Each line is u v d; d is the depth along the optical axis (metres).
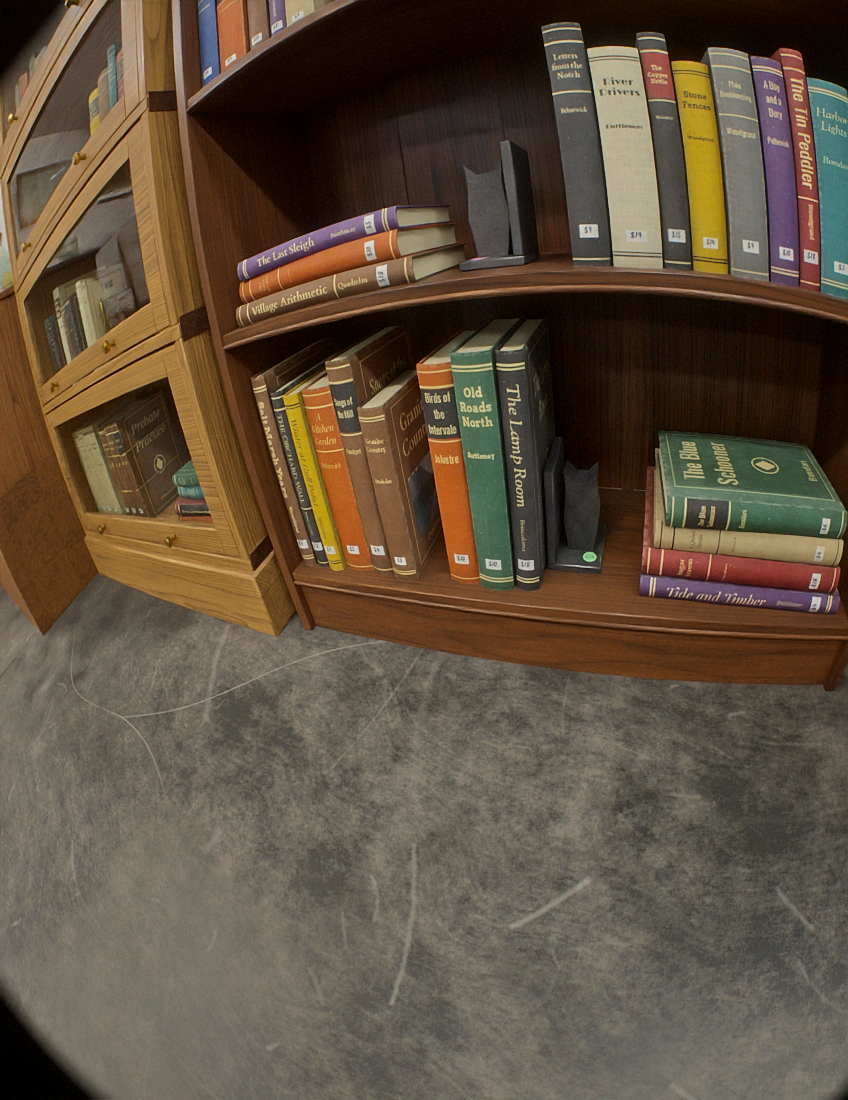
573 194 0.355
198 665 0.729
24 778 0.486
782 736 0.460
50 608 0.882
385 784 0.530
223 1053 0.237
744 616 0.494
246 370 0.579
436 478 0.569
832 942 0.236
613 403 0.693
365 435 0.557
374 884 0.425
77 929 0.302
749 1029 0.210
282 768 0.557
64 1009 0.199
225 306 0.519
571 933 0.355
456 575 0.634
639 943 0.328
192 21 0.287
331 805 0.510
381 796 0.517
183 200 0.459
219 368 0.601
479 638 0.654
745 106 0.240
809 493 0.440
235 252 0.515
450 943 0.365
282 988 0.316
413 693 0.641
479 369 0.471
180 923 0.359
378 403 0.552
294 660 0.719
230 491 0.653
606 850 0.421
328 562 0.710
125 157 0.383
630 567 0.605
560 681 0.619
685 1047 0.222
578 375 0.690
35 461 0.813
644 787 0.470
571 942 0.347
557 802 0.481
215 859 0.440
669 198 0.324
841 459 0.478
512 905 0.392
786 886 0.314
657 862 0.394
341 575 0.689
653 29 0.333
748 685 0.538
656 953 0.314
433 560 0.685
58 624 0.887
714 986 0.263
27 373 0.740
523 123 0.508
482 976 0.332
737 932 0.299
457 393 0.496
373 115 0.551
